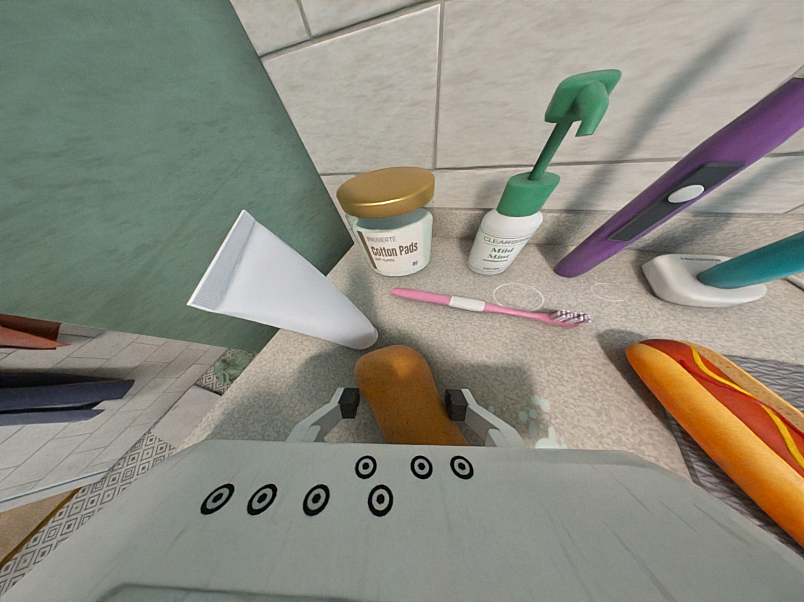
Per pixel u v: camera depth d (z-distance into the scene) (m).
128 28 0.102
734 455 0.093
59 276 0.108
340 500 0.058
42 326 0.582
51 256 0.104
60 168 0.098
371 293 0.228
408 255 0.196
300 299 0.077
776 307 0.151
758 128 0.082
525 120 0.144
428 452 0.072
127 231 0.124
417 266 0.221
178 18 0.115
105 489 0.813
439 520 0.053
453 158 0.182
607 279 0.190
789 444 0.087
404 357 0.123
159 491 0.061
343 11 0.122
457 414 0.109
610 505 0.055
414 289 0.208
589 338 0.159
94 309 0.122
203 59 0.129
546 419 0.131
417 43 0.125
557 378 0.145
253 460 0.070
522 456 0.070
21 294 0.100
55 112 0.093
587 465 0.066
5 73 0.082
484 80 0.132
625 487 0.059
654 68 0.109
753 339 0.141
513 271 0.214
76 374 0.683
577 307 0.177
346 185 0.164
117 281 0.127
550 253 0.222
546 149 0.110
